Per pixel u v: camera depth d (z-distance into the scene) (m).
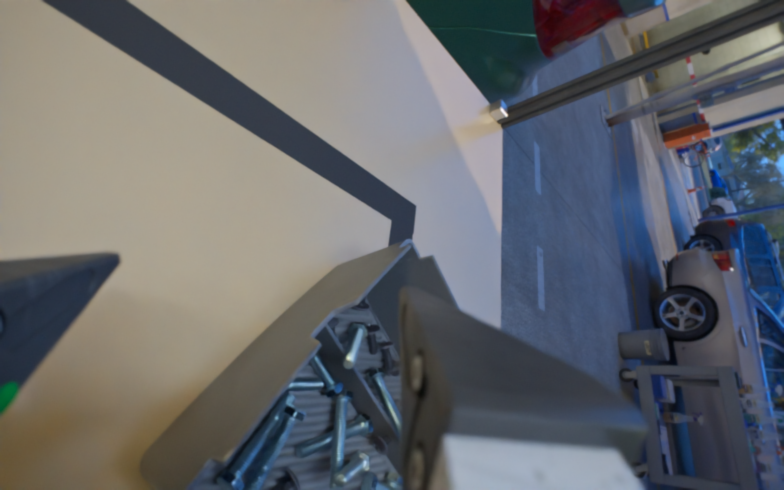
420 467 0.058
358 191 0.336
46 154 0.184
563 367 0.065
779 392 3.412
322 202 0.304
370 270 0.243
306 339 0.198
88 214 0.192
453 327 0.078
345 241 0.315
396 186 0.377
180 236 0.222
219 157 0.248
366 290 0.215
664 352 3.920
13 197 0.173
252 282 0.249
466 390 0.052
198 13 0.255
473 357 0.064
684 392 5.088
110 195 0.200
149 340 0.201
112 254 0.101
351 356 0.242
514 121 0.580
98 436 0.179
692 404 4.982
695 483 3.130
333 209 0.311
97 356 0.184
